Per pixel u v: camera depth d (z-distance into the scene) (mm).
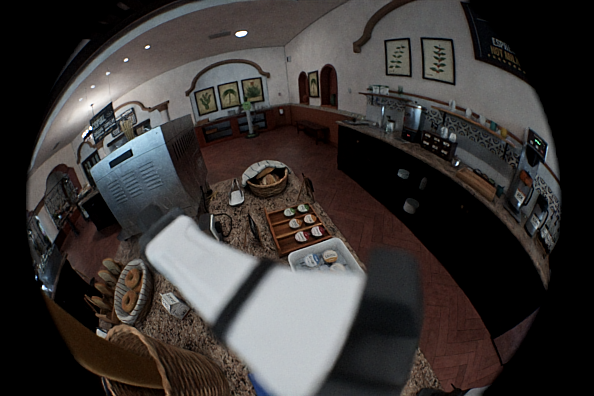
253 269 76
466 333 547
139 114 3970
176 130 496
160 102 4114
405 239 1603
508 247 423
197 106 4925
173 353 171
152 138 370
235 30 2414
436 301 957
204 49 3069
